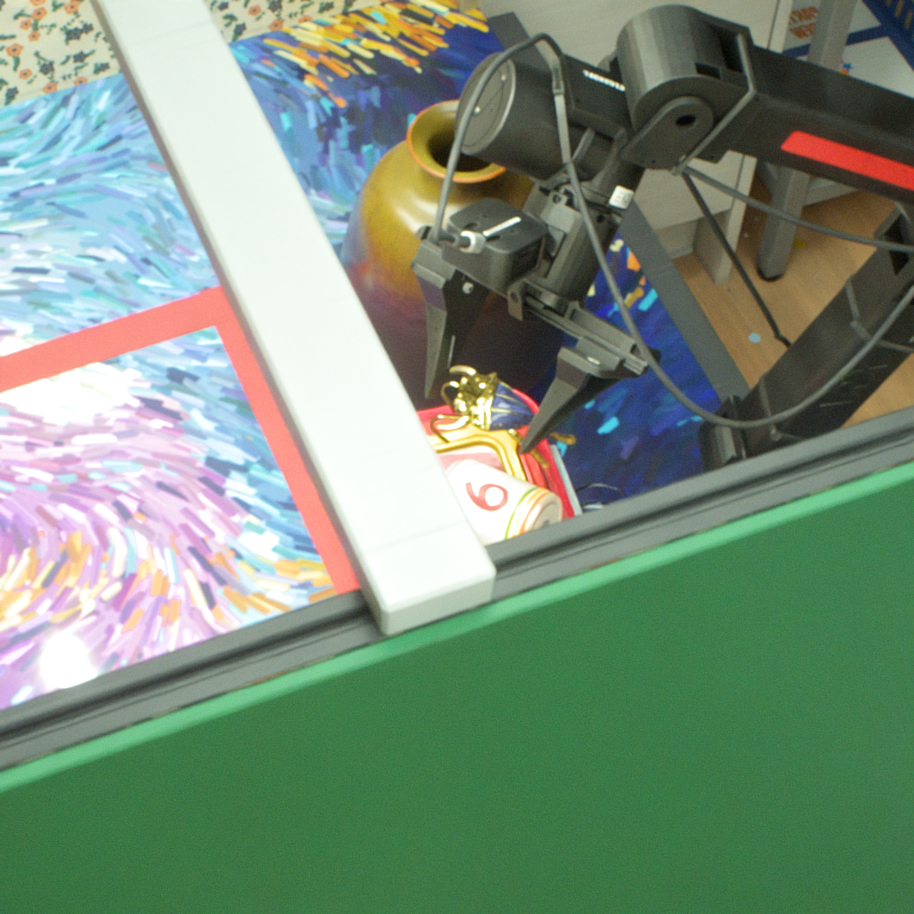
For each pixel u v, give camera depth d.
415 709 0.647
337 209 1.742
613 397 1.654
